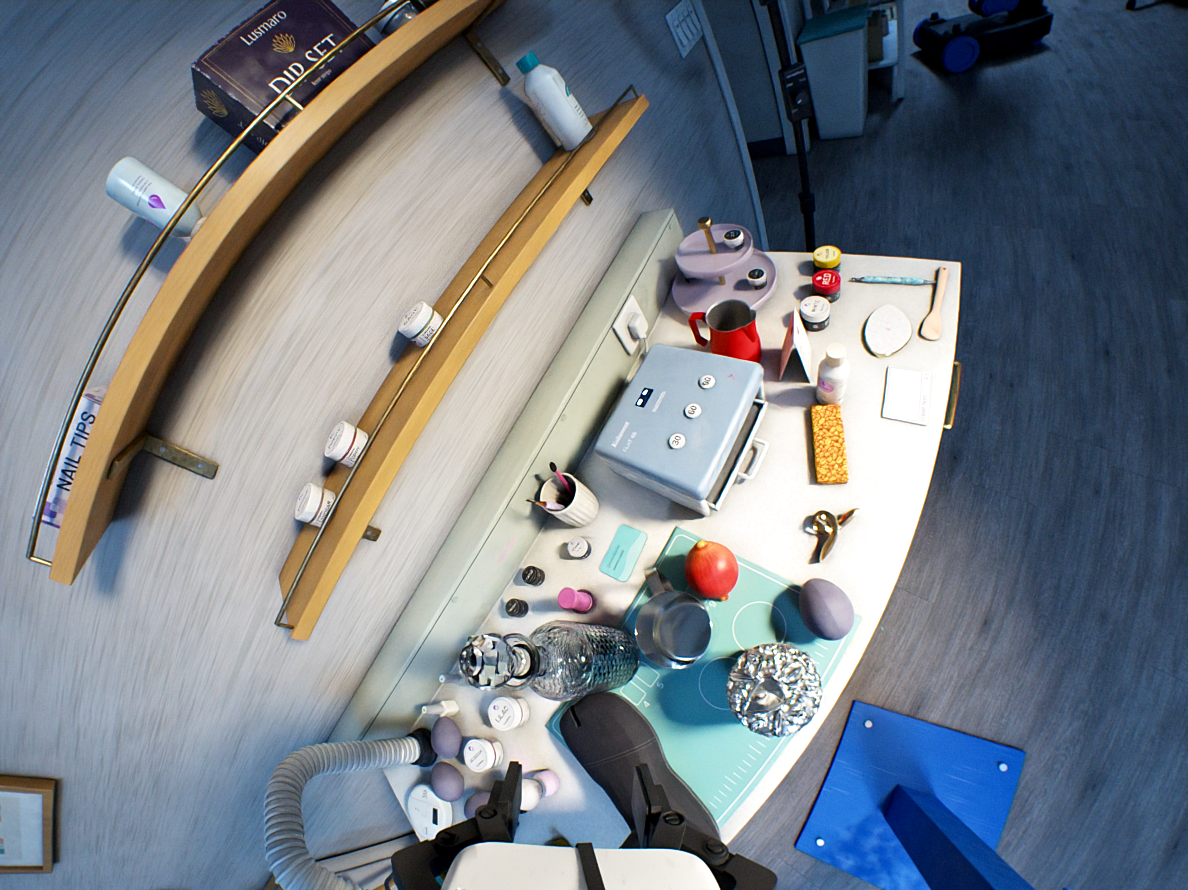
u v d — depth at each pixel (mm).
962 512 577
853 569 311
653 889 72
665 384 483
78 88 144
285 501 439
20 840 232
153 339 204
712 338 486
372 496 372
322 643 543
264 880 652
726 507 452
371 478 371
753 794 277
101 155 185
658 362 505
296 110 219
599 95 478
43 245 183
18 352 198
